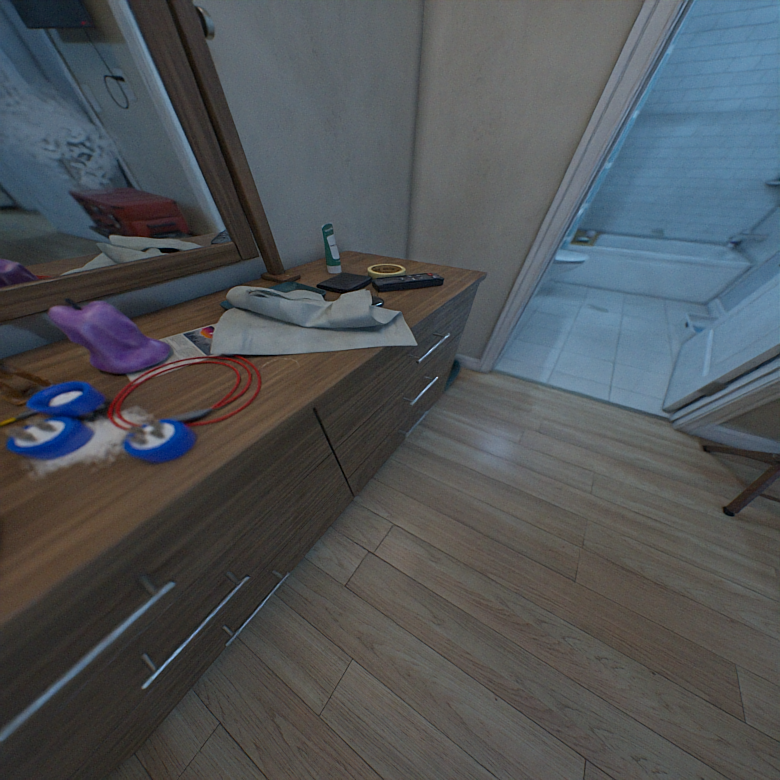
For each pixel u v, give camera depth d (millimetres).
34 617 200
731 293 2127
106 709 357
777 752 587
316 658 695
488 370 1590
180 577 338
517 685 660
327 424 450
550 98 725
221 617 510
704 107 2038
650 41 595
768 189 2173
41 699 215
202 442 300
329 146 699
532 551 885
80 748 355
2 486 260
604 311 2264
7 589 198
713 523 954
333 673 675
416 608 772
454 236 1112
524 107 759
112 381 381
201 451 291
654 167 2367
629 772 568
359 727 611
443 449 1192
